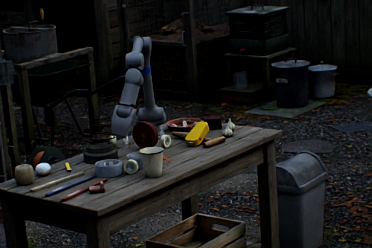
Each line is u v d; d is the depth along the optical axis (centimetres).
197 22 931.6
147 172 374.3
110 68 918.7
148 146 415.1
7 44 749.0
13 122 650.3
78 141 761.7
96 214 342.5
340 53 894.4
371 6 862.5
